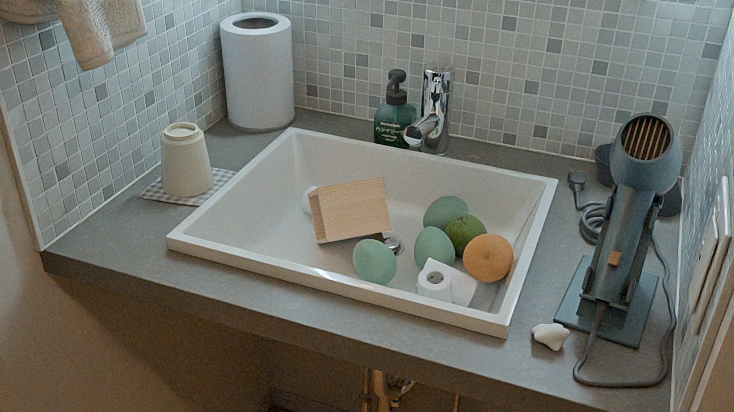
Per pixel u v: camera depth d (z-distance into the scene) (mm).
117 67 1029
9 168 894
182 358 1394
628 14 1072
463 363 802
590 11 1089
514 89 1195
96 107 1006
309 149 1229
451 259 1025
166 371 1348
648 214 852
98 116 1014
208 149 1218
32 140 910
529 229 997
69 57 938
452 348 822
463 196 1154
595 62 1124
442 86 1144
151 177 1135
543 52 1147
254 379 1740
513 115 1219
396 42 1232
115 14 862
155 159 1161
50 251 964
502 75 1192
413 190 1181
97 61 813
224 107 1327
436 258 1015
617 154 770
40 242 955
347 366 1695
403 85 1266
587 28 1103
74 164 989
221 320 903
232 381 1627
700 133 1074
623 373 794
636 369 799
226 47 1214
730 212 676
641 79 1112
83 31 799
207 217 1018
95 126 1012
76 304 1067
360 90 1303
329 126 1302
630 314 866
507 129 1235
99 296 1114
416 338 834
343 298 893
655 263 968
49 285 1005
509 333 845
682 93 1100
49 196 957
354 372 1696
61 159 964
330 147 1215
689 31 1053
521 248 969
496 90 1208
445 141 1203
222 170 1152
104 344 1152
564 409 768
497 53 1176
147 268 936
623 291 838
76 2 788
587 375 790
